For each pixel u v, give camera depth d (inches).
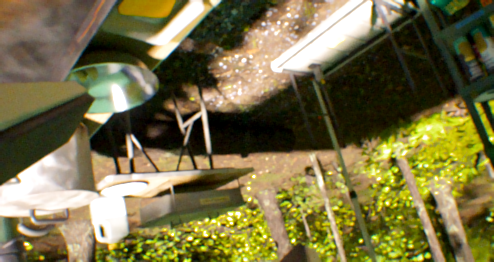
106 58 25.58
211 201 81.31
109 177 65.07
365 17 90.20
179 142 120.45
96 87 31.45
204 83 104.80
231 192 86.39
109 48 27.63
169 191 87.18
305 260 2.84
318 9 82.77
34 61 19.17
